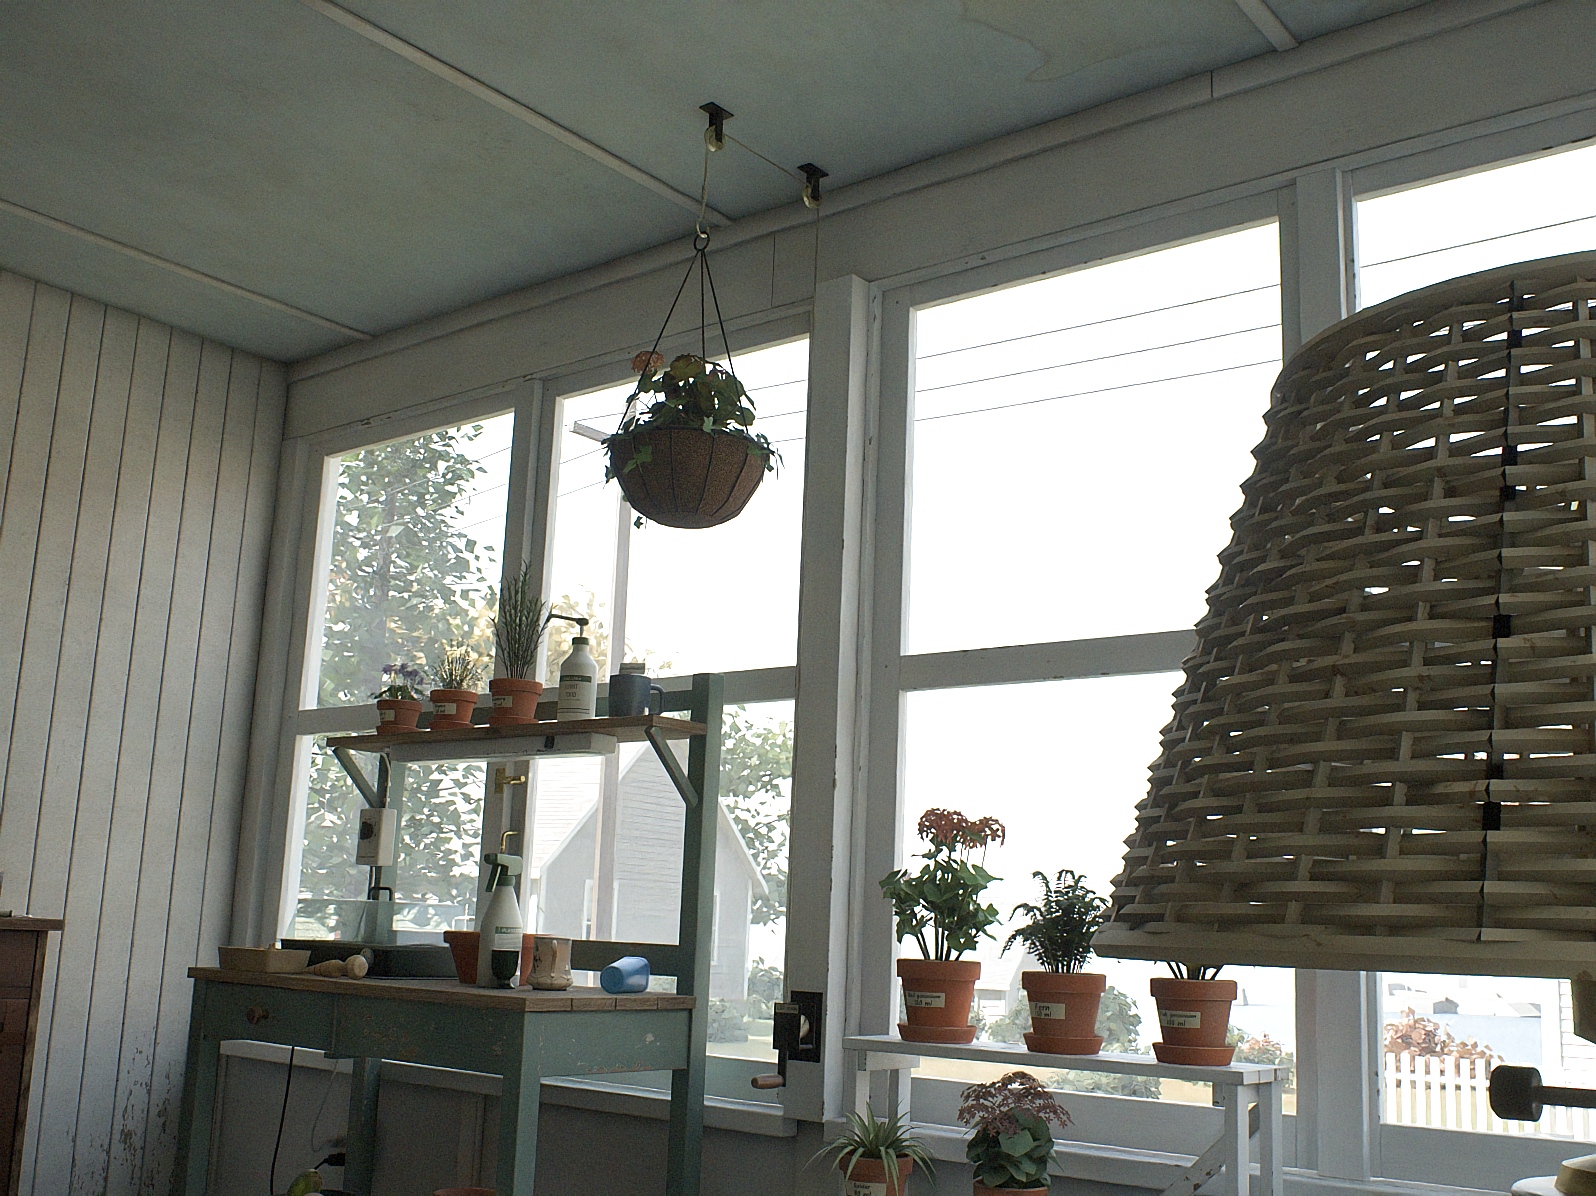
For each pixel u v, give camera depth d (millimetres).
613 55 2722
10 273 3757
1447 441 362
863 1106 2546
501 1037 2648
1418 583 347
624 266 3541
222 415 4170
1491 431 353
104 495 3893
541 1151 3254
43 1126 3628
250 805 4096
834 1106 2790
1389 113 2489
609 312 3563
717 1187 2955
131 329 3989
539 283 3715
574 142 3020
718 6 2563
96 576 3858
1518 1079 412
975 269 2988
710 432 2618
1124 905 412
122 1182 3761
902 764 2911
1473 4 2420
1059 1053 2353
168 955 3910
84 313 3895
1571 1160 402
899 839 2882
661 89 2829
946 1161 2665
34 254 3649
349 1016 2907
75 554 3822
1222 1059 2234
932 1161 2681
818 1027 2798
